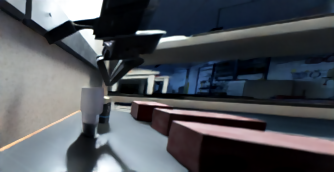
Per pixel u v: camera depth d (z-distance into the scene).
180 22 3.260
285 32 0.348
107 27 0.160
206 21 3.189
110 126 0.222
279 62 3.233
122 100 0.597
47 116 0.331
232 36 0.401
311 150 0.073
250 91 3.244
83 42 0.462
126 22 0.149
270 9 2.667
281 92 2.982
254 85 3.204
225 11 2.763
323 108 0.321
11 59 0.210
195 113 0.179
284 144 0.080
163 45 0.502
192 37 0.454
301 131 1.242
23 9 0.191
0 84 0.196
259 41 0.407
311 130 1.278
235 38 0.398
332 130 1.290
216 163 0.093
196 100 0.457
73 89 0.485
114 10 0.147
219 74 4.359
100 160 0.119
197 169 0.098
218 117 0.156
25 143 0.151
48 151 0.134
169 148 0.133
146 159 0.122
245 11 2.750
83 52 0.473
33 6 0.209
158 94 0.787
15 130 0.233
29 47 0.245
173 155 0.126
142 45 0.116
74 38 0.381
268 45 0.442
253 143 0.084
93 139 0.166
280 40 0.396
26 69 0.244
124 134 0.185
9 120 0.218
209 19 3.094
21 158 0.120
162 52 0.554
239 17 2.985
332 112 0.315
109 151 0.136
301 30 0.335
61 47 0.341
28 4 0.206
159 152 0.136
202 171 0.097
